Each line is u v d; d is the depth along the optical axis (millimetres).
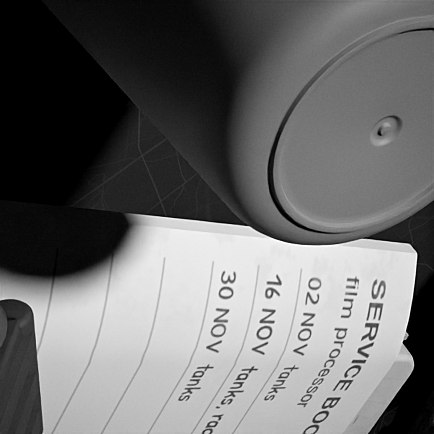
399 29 140
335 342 286
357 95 146
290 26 138
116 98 258
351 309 286
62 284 235
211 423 284
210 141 149
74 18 183
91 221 237
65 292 235
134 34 163
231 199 154
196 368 264
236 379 275
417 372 408
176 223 253
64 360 241
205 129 149
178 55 153
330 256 280
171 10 154
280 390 287
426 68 148
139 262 245
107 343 245
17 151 256
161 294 250
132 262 244
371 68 144
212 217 301
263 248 267
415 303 375
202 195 293
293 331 276
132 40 164
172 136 163
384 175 160
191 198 292
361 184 159
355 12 137
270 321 271
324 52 138
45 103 250
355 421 326
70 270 235
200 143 152
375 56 142
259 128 143
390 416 422
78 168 268
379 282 291
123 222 243
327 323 282
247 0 143
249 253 264
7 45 235
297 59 138
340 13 137
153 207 288
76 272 236
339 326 285
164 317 252
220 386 274
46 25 236
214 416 282
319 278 278
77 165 267
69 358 242
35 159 260
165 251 249
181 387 267
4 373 86
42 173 264
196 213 297
